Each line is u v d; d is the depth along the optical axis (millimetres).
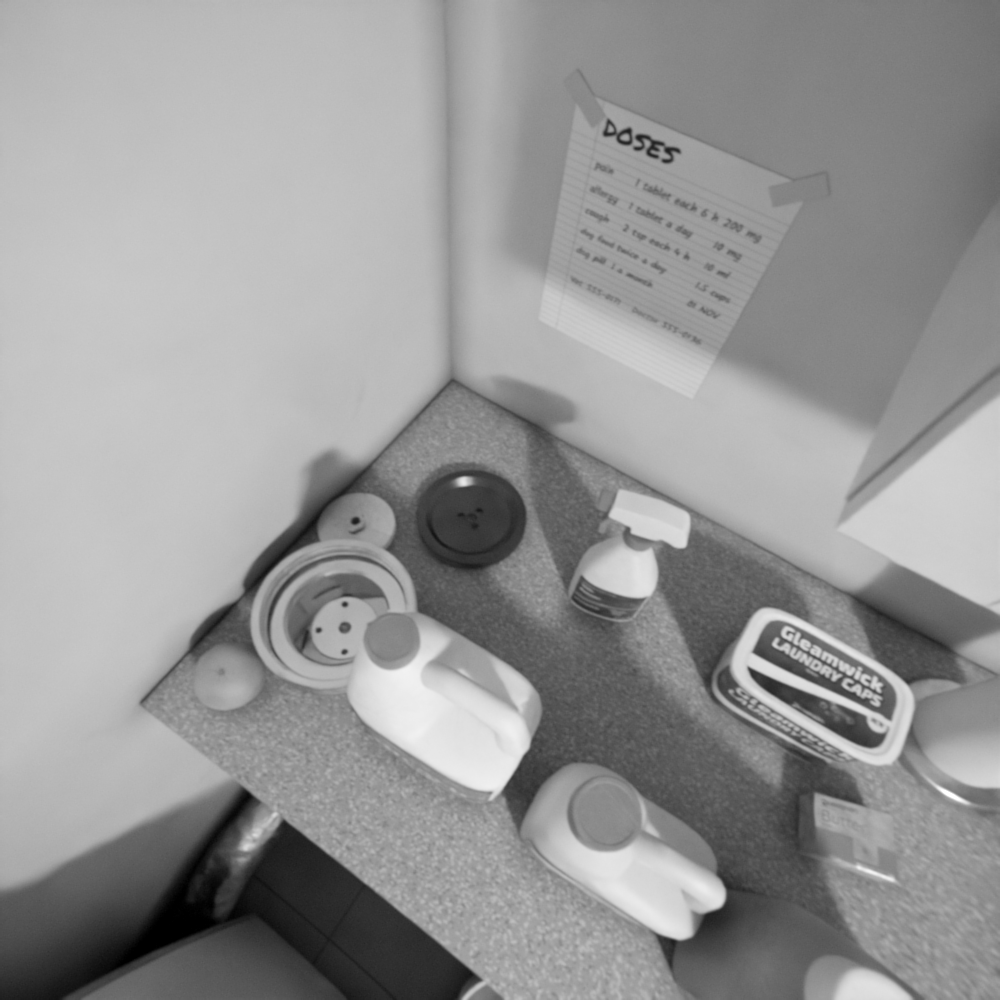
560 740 758
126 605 639
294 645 746
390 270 719
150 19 392
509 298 808
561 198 655
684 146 548
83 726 688
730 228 579
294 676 702
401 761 736
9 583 508
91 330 449
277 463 731
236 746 733
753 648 707
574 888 686
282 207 536
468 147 672
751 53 476
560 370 857
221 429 619
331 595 814
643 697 789
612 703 783
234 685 702
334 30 492
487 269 791
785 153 510
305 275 604
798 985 475
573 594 819
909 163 474
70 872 846
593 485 936
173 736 871
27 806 691
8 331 406
